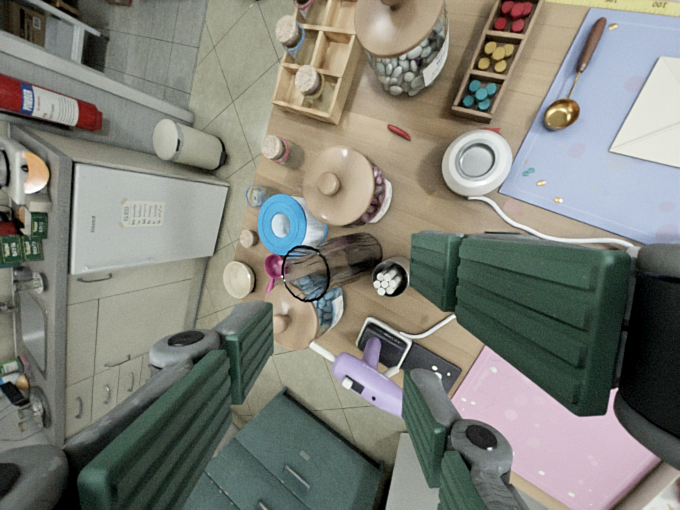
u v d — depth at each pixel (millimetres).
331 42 437
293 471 1231
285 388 1752
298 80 389
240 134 1695
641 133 289
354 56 412
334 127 459
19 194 1020
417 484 1112
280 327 369
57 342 1208
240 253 592
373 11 292
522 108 341
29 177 959
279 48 1497
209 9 1693
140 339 1667
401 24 281
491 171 321
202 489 1066
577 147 318
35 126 1218
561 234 339
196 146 1565
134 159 1386
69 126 1323
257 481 1169
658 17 274
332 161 336
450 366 413
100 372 1515
